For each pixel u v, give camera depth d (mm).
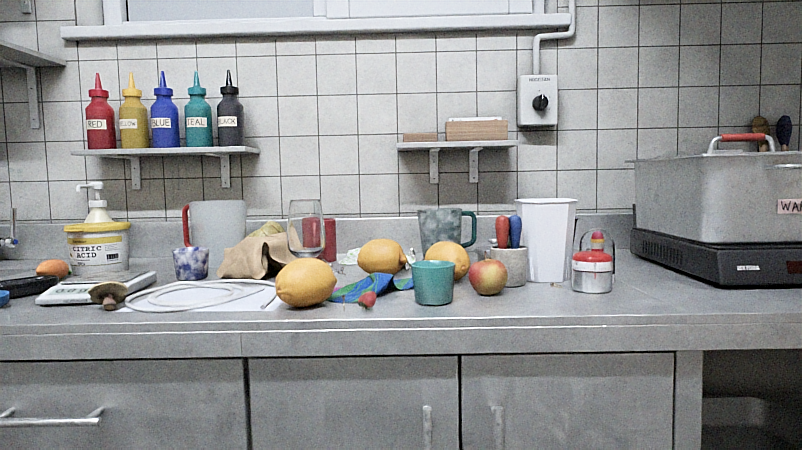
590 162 1339
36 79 1344
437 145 1223
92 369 747
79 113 1351
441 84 1330
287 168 1353
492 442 746
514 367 737
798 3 1300
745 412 1190
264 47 1330
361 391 743
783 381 1382
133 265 1232
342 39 1325
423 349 718
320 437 750
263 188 1358
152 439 754
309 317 731
